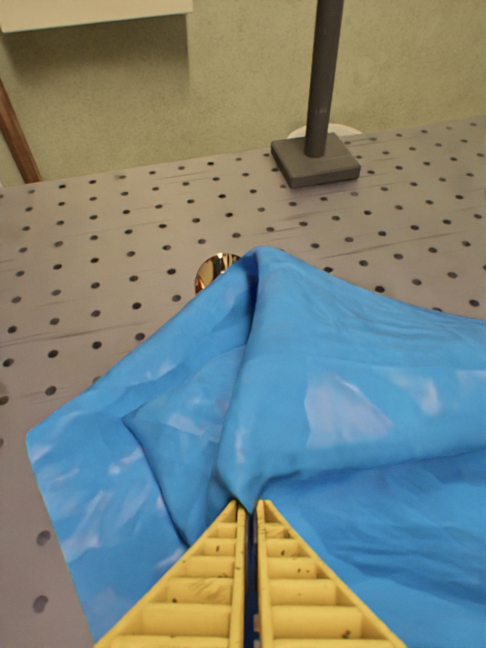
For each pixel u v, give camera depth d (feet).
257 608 0.553
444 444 0.449
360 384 0.455
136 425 0.665
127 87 3.802
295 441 0.425
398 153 1.260
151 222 1.089
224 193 1.159
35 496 0.663
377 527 0.517
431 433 0.442
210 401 0.659
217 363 0.711
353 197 1.128
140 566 0.593
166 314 0.891
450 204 1.096
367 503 0.544
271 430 0.423
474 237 1.012
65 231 1.079
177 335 0.761
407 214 1.076
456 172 1.188
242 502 0.401
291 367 0.456
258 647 0.244
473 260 0.963
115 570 0.591
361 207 1.100
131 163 4.334
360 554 0.471
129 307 0.907
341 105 4.316
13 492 0.667
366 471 0.566
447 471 0.607
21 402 0.770
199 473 0.599
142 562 0.596
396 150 1.271
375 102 4.363
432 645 0.363
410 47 4.024
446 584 0.431
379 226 1.049
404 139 1.310
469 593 0.418
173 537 0.612
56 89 3.700
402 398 0.447
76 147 4.104
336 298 0.568
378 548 0.484
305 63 3.949
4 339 0.863
